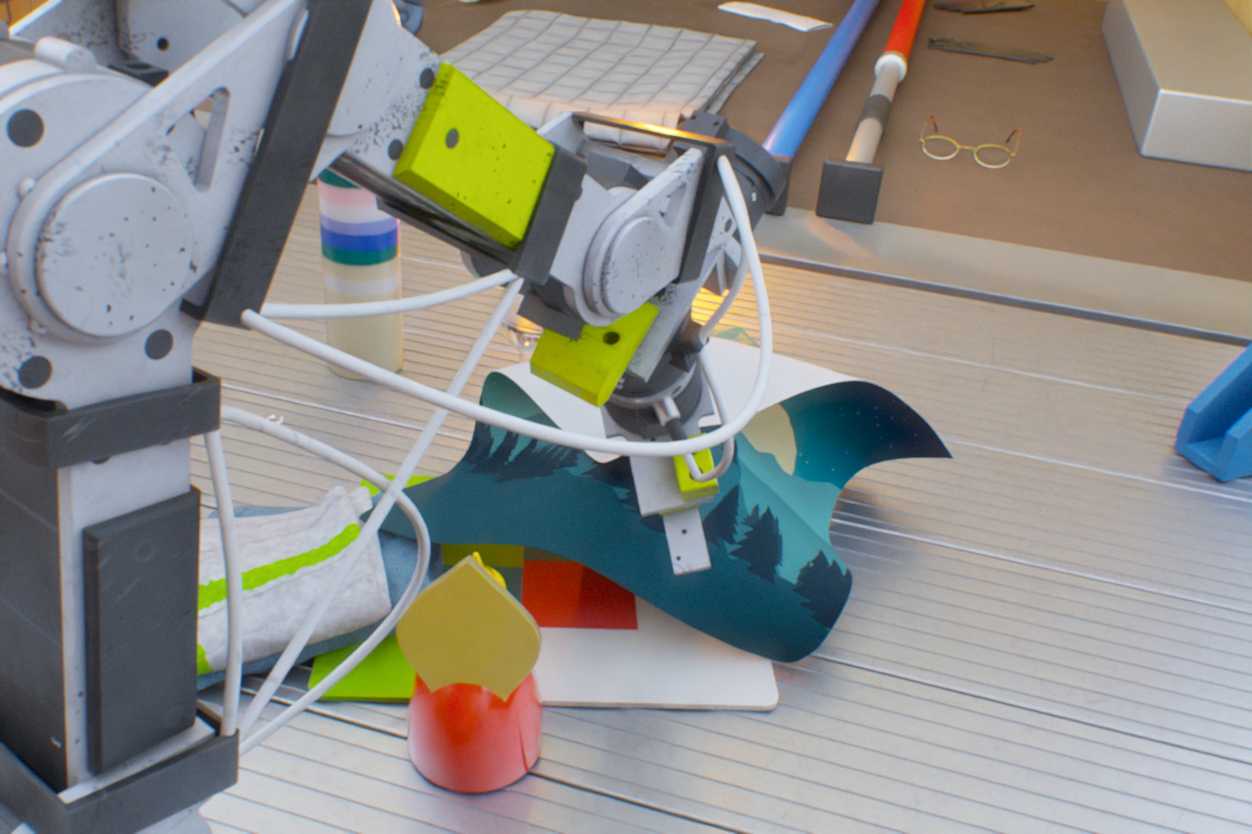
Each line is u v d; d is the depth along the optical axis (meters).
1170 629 0.805
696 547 0.659
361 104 0.336
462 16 2.216
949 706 0.728
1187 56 1.854
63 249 0.278
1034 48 2.281
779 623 0.726
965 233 1.415
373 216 0.954
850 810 0.654
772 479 0.854
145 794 0.363
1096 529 0.902
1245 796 0.679
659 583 0.714
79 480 0.317
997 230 1.430
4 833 0.366
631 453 0.366
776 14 2.355
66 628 0.336
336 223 0.955
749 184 0.577
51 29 0.333
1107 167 1.670
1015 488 0.944
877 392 0.855
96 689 0.342
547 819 0.636
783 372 0.822
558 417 0.796
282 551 0.737
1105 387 1.102
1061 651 0.779
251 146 0.315
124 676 0.348
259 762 0.657
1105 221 1.481
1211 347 1.190
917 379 1.092
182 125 0.304
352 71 0.329
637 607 0.782
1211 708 0.741
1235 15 2.176
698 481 0.592
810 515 0.866
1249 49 1.926
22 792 0.359
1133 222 1.484
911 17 2.198
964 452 0.985
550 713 0.703
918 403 1.054
